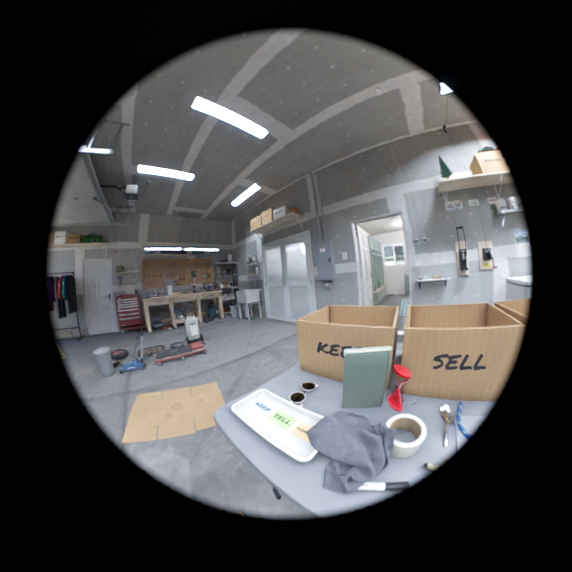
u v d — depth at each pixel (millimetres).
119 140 1035
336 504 92
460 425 137
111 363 1117
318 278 3172
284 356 2145
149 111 905
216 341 2783
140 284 3361
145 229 3491
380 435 207
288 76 973
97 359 946
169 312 3960
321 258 3099
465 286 1452
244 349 2438
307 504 100
